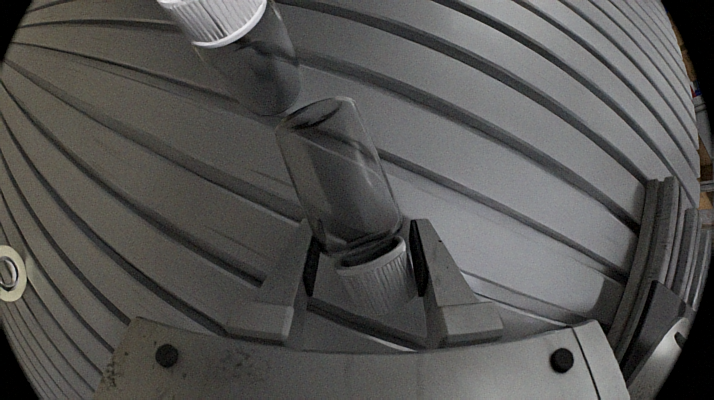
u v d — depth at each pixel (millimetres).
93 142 130
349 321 127
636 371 71
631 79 123
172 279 122
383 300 91
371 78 133
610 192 118
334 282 120
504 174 121
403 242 99
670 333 66
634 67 124
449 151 123
